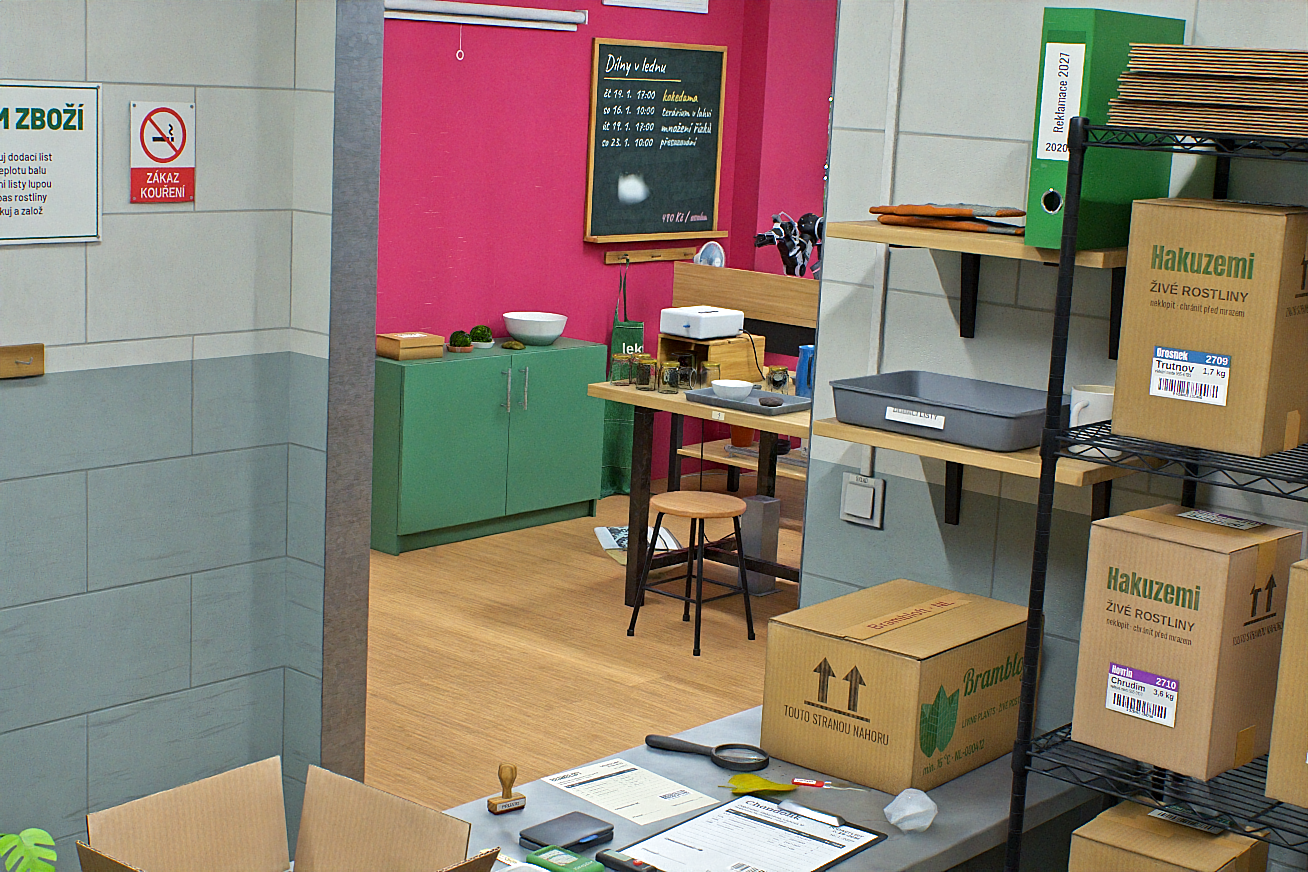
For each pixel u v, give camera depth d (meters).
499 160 7.932
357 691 4.349
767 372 7.259
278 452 4.245
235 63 3.998
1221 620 2.470
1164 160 2.831
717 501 6.446
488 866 1.911
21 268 3.709
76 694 3.955
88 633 3.953
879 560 3.270
